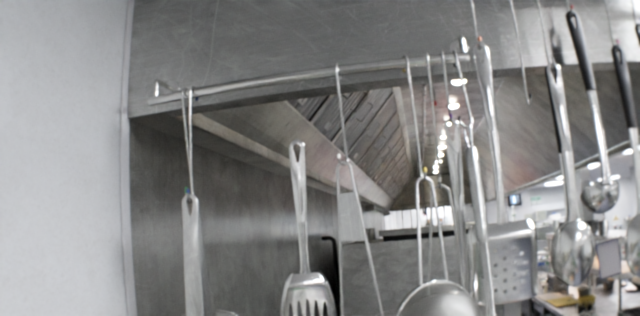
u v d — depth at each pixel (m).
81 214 0.692
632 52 0.650
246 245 1.408
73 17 0.691
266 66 0.789
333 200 2.914
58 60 0.655
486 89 0.645
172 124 0.923
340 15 0.772
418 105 2.799
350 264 2.325
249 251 1.427
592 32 0.671
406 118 3.124
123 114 0.830
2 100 0.531
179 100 0.759
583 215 5.538
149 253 0.880
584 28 0.675
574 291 5.162
